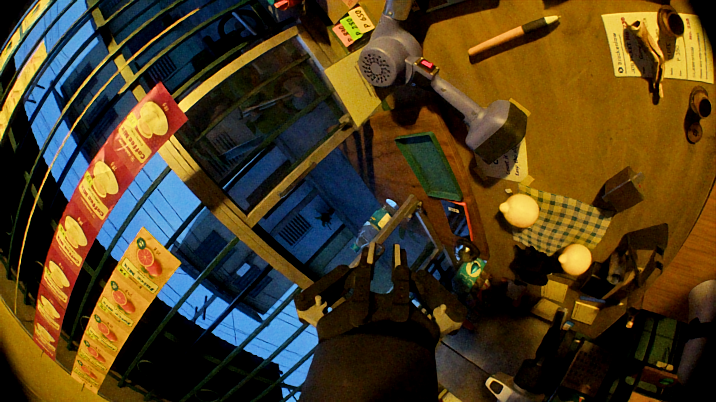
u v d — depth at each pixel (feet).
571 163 0.689
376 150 1.861
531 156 0.874
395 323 0.393
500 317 2.218
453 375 1.994
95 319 0.455
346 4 0.955
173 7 0.798
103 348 0.452
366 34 1.062
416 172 1.600
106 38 0.573
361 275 0.565
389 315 0.431
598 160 0.548
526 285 1.580
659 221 0.297
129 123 0.556
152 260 0.672
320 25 1.185
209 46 5.832
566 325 1.321
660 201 0.279
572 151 0.652
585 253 0.768
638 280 0.346
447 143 1.182
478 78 0.822
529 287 1.632
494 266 1.928
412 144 1.430
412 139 1.390
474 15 0.597
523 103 0.728
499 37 0.577
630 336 0.996
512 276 1.769
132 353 2.097
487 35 0.629
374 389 0.213
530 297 1.725
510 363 1.665
